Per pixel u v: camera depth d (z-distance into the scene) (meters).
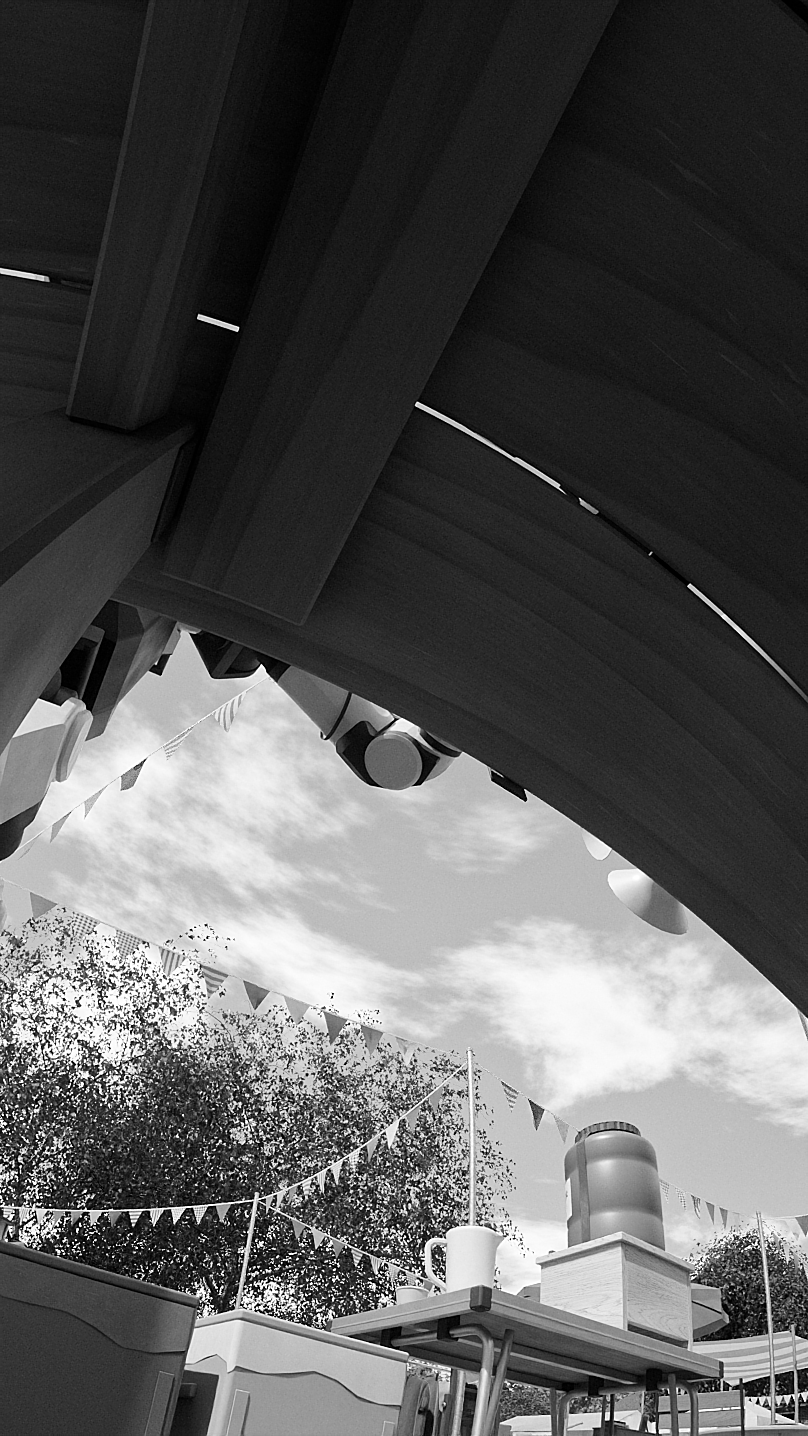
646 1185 1.260
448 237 0.078
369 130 0.059
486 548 0.179
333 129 0.061
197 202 0.065
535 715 0.241
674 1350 1.072
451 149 0.058
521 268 0.084
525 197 0.067
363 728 0.693
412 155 0.062
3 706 0.107
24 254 0.111
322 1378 1.013
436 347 0.108
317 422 0.145
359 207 0.077
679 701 0.198
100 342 0.100
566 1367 1.289
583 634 0.194
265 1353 1.002
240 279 0.111
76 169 0.085
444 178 0.065
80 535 0.099
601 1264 1.215
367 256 0.089
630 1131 1.358
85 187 0.090
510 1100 4.229
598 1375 1.304
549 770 0.264
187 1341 0.985
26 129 0.075
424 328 0.104
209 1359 1.065
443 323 0.100
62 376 0.155
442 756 0.669
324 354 0.121
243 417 0.150
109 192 0.091
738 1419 1.647
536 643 0.208
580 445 0.126
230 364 0.132
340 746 0.731
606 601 0.176
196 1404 1.048
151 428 0.137
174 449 0.141
